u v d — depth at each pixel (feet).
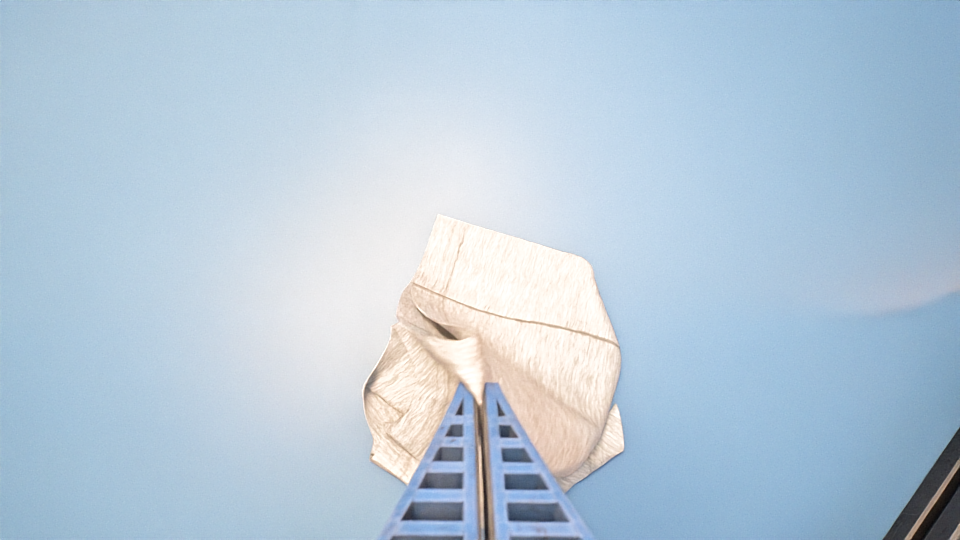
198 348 1.113
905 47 1.295
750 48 1.283
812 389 1.132
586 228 1.186
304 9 1.269
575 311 1.092
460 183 1.198
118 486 1.058
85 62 1.228
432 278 1.131
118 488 1.058
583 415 0.978
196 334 1.118
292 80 1.234
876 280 1.182
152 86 1.221
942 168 1.237
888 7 1.315
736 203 1.207
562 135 1.227
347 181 1.191
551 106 1.239
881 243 1.198
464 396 0.470
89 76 1.222
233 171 1.188
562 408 0.880
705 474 1.094
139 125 1.203
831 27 1.300
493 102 1.237
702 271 1.175
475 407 0.459
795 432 1.115
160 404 1.090
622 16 1.290
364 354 1.120
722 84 1.262
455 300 1.100
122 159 1.186
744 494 1.088
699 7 1.300
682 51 1.276
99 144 1.192
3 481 1.054
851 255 1.191
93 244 1.148
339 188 1.188
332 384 1.107
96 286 1.132
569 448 0.806
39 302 1.122
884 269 1.187
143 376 1.099
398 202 1.185
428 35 1.265
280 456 1.077
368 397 1.091
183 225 1.162
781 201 1.211
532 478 0.391
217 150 1.197
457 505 0.362
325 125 1.215
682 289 1.166
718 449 1.104
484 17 1.279
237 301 1.134
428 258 1.154
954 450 1.089
